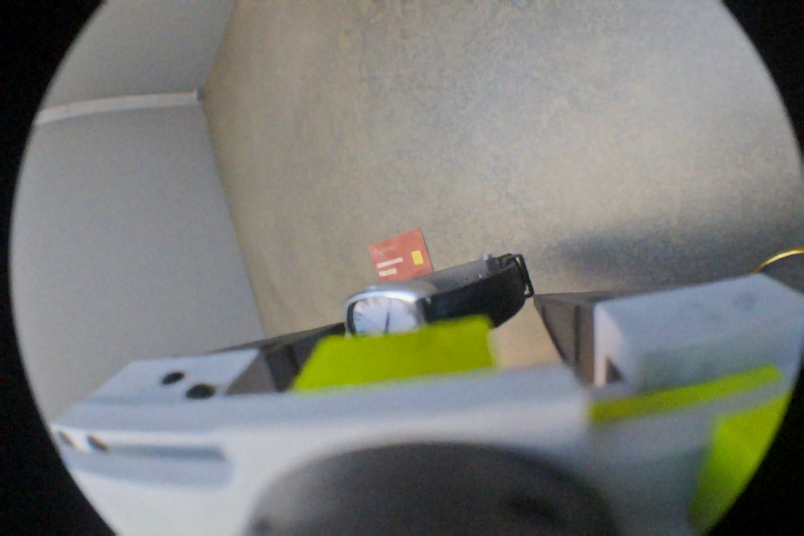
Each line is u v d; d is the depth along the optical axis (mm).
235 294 728
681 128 145
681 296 71
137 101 609
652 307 70
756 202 130
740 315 59
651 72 148
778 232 125
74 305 542
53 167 526
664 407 54
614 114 165
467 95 226
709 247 149
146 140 634
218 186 720
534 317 233
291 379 100
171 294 650
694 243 154
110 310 580
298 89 385
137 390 75
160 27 451
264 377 85
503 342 259
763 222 130
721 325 58
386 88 281
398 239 319
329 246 425
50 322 513
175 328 649
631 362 62
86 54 427
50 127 519
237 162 608
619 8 149
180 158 674
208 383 70
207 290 693
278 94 425
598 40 160
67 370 523
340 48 311
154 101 629
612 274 187
